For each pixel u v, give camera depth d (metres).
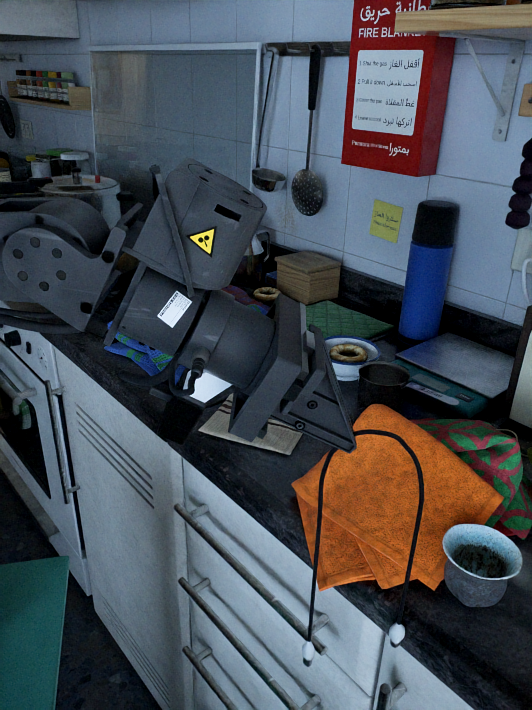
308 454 0.786
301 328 0.419
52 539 1.721
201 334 0.384
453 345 1.049
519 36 0.827
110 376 0.971
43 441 1.480
